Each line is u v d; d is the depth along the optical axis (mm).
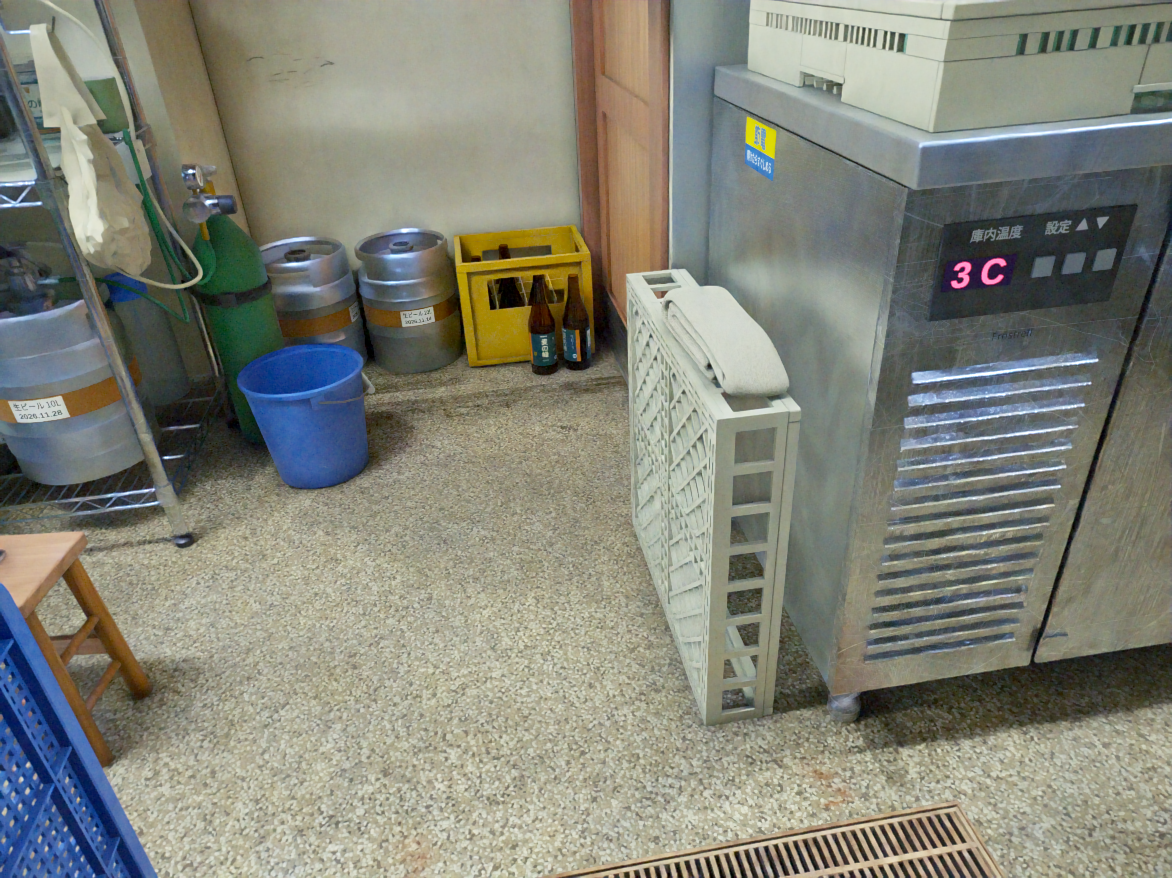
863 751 1125
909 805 1054
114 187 1286
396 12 2029
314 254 2219
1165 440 922
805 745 1137
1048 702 1184
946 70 708
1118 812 1036
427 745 1165
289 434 1660
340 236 2271
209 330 1869
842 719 1162
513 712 1208
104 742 1158
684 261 1368
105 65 1646
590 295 2173
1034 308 812
